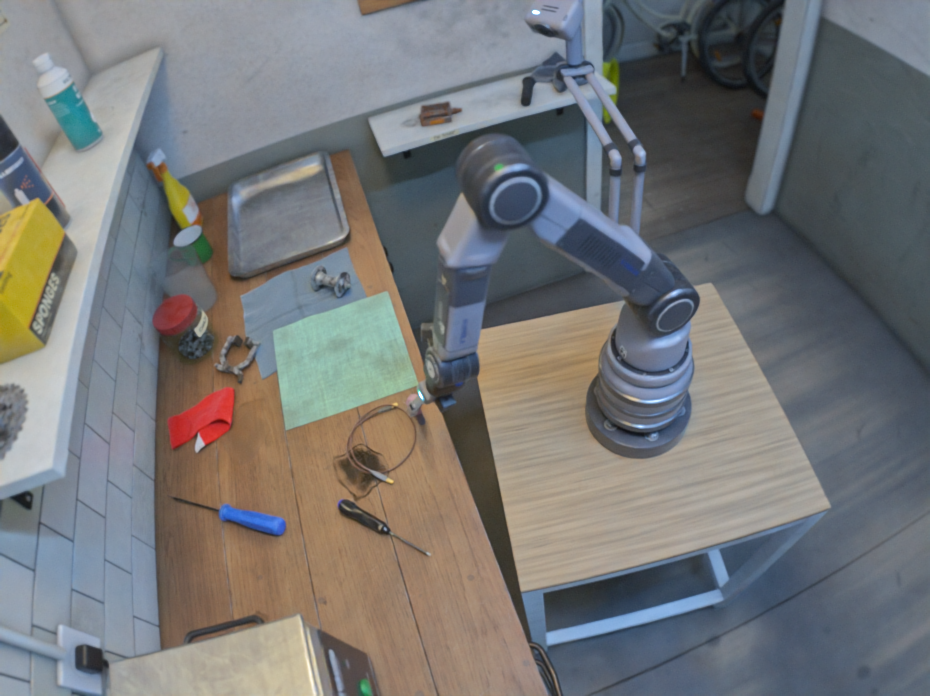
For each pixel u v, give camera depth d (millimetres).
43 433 502
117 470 909
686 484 979
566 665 1498
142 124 1414
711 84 3391
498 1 1487
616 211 976
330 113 1595
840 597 1459
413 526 915
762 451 991
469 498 933
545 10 903
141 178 1444
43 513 669
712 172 2793
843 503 1640
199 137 1507
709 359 1138
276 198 1576
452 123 1545
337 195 1479
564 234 628
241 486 1005
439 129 1533
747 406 1055
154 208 1491
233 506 980
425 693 743
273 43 1386
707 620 1507
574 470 1033
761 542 1621
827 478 1705
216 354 1226
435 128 1540
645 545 922
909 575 1443
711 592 1437
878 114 1726
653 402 905
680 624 1516
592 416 1047
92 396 906
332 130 1637
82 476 796
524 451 1074
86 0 1121
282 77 1465
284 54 1419
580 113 1858
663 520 945
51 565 644
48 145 973
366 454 1013
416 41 1511
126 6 1173
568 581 906
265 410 1108
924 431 1728
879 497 1623
